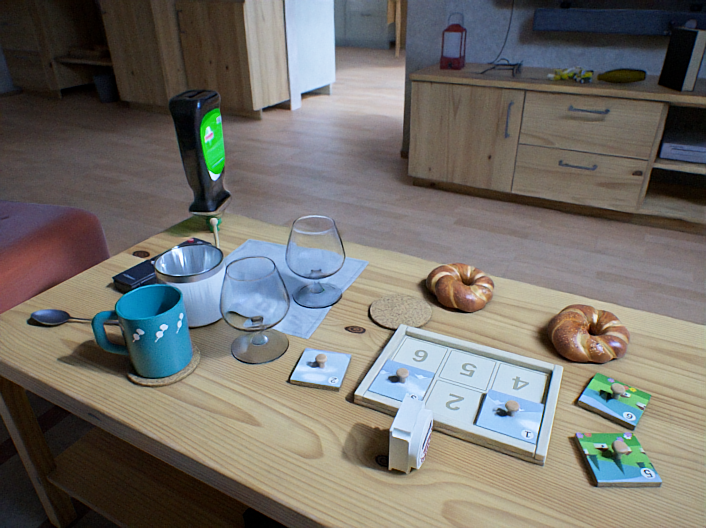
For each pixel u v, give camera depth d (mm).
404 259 960
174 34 3590
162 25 3488
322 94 4405
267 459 571
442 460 567
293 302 838
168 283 739
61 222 1386
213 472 566
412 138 2357
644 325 777
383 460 568
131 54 3651
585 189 2096
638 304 1622
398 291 865
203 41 3531
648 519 504
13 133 3433
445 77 2158
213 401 648
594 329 740
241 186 2546
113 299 852
